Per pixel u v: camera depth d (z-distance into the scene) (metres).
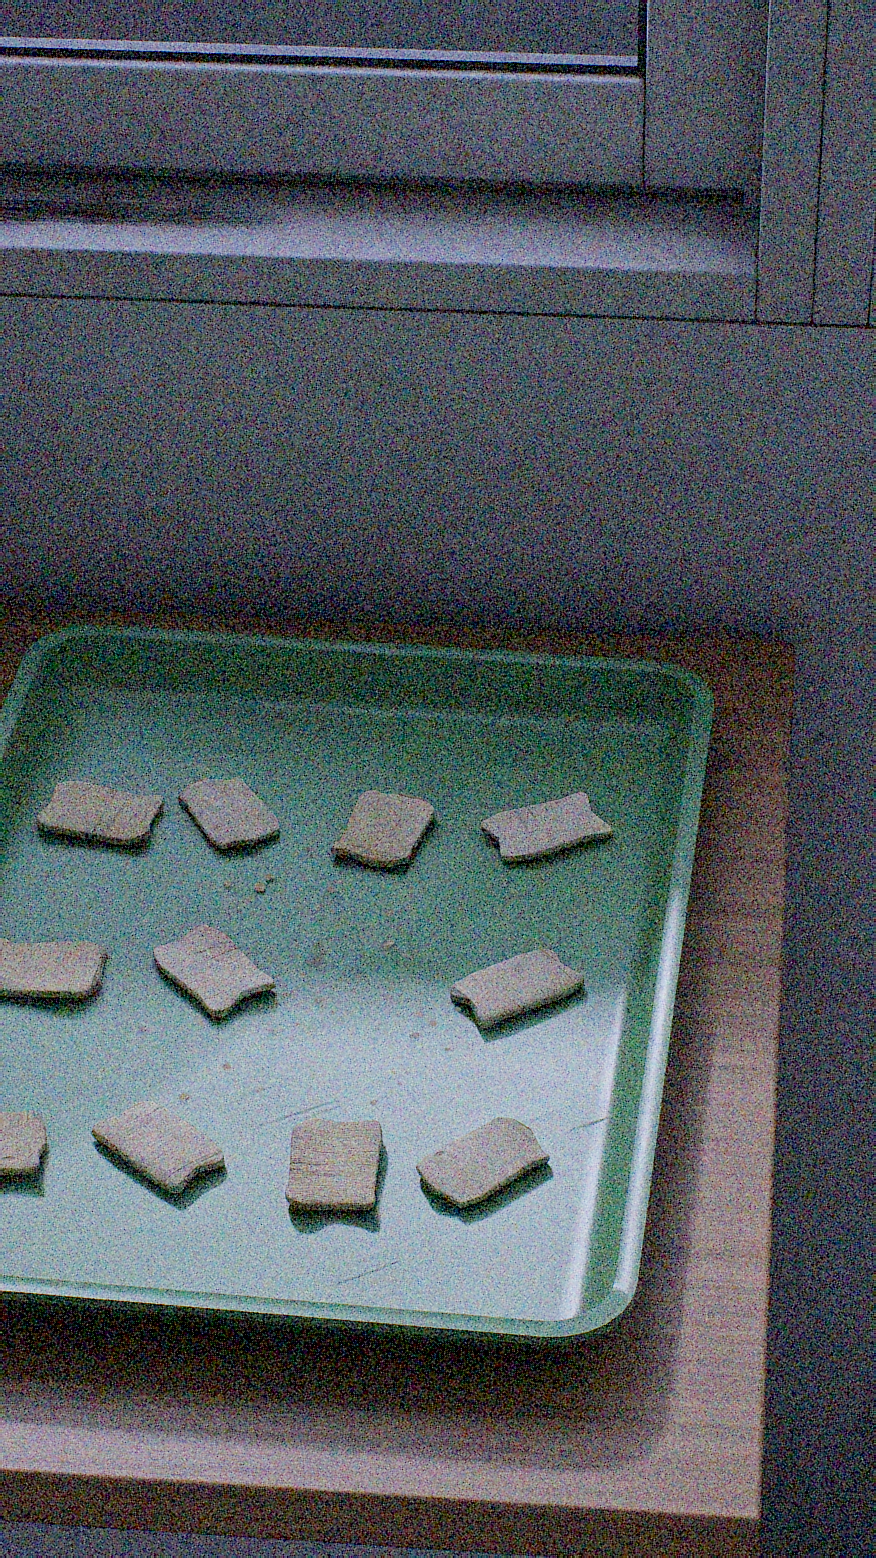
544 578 1.696
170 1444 1.283
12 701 1.606
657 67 1.612
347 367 1.643
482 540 1.688
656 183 1.644
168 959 1.487
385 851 1.543
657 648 1.679
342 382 1.648
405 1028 1.459
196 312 1.635
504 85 1.625
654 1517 1.255
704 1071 1.441
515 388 1.641
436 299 1.621
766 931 1.511
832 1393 1.971
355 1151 1.391
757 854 1.553
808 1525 2.030
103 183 1.674
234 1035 1.457
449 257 1.613
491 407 1.648
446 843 1.557
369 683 1.638
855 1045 1.835
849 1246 1.911
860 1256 1.914
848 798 1.750
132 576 1.717
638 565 1.687
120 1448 1.282
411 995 1.476
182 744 1.617
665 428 1.645
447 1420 1.291
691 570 1.686
